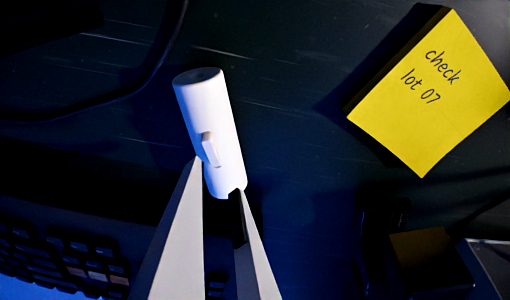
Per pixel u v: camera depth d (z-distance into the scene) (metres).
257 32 0.136
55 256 0.206
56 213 0.172
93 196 0.183
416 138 0.164
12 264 0.213
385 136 0.163
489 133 0.174
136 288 0.063
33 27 0.060
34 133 0.167
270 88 0.154
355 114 0.152
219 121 0.139
